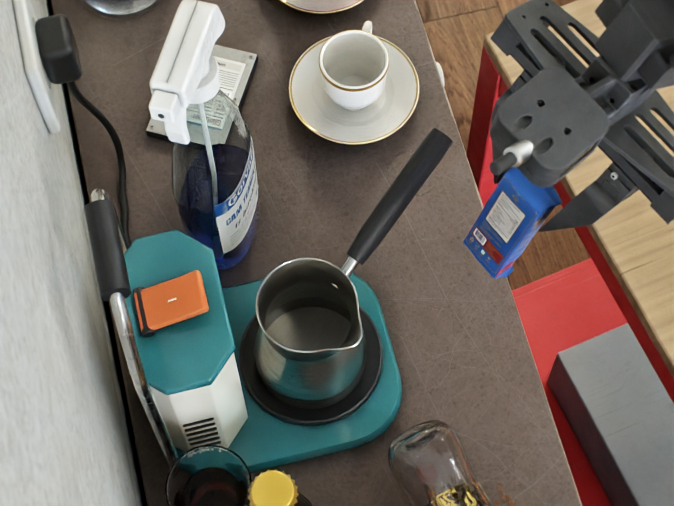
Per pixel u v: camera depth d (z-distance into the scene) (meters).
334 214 1.123
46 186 0.875
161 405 0.928
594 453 1.653
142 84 1.178
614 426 1.605
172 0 1.216
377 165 1.143
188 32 0.865
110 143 1.153
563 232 1.993
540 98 0.695
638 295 1.088
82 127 1.160
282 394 1.017
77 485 0.698
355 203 1.127
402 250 1.109
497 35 0.791
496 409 1.050
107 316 1.111
